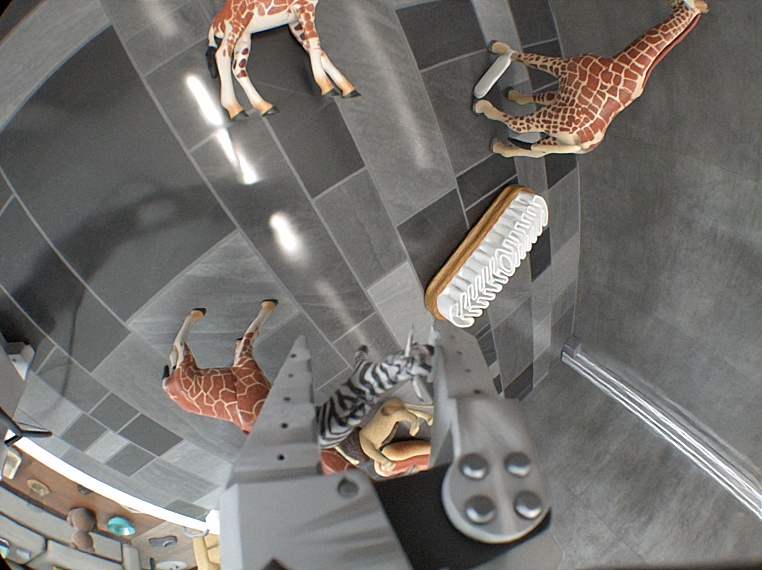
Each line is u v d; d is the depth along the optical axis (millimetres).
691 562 184
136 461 194
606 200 307
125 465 189
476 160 237
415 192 223
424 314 286
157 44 99
